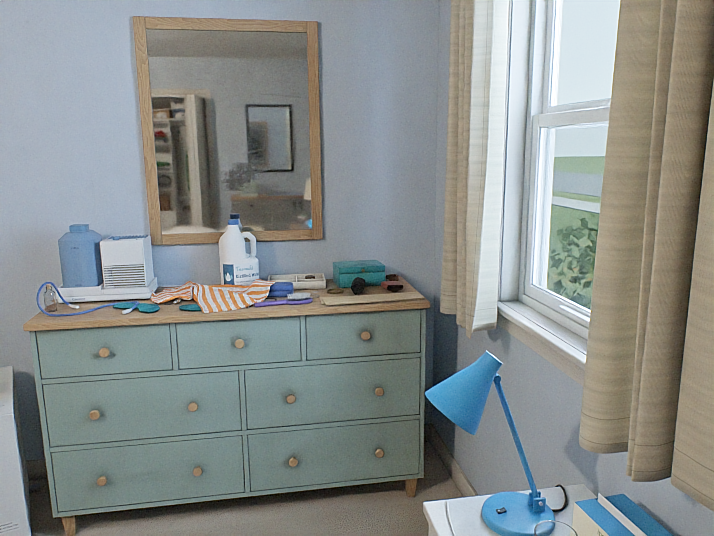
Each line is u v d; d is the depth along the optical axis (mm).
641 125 1005
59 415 2073
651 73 989
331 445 2280
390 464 2342
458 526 1284
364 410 2276
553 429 1659
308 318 2163
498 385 1230
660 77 921
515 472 1926
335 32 2434
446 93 2442
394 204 2622
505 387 1976
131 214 2434
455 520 1305
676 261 944
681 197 922
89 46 2285
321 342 2190
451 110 1907
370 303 2200
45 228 2386
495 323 1893
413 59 2511
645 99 996
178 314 2078
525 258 1935
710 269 888
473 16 1666
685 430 977
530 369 1785
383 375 2261
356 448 2301
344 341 2206
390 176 2594
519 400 1872
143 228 2453
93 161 2369
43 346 2017
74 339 2031
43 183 2352
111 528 2235
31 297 2429
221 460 2213
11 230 2366
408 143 2579
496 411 2062
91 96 2321
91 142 2353
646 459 1019
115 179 2397
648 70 987
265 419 2211
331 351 2204
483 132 1715
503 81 1731
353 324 2199
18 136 2303
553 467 1668
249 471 2287
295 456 2263
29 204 2358
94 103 2327
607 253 1058
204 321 2098
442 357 2655
